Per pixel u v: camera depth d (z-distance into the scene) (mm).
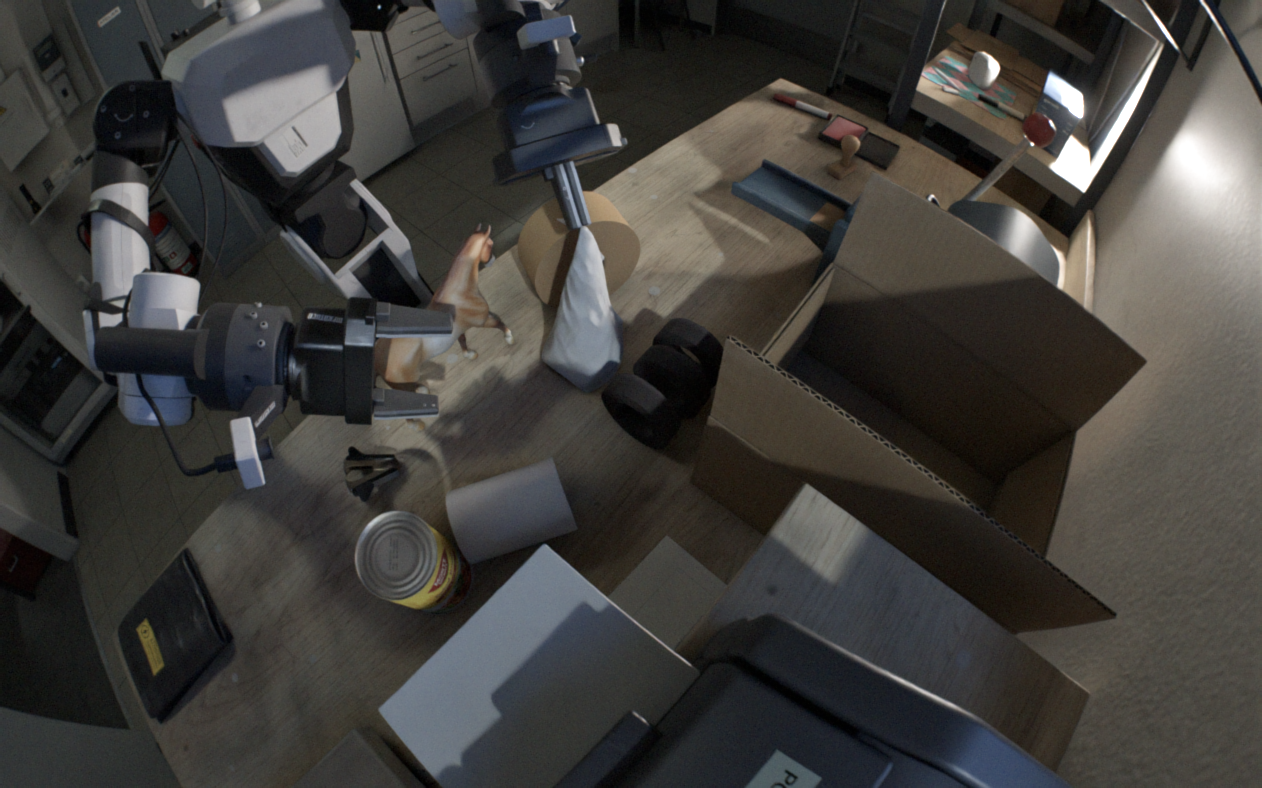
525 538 426
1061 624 227
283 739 342
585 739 164
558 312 517
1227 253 227
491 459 518
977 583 273
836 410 259
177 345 254
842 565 251
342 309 357
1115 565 253
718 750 121
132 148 358
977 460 489
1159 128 441
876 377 527
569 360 533
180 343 255
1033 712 192
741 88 2675
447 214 2043
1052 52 1692
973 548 249
